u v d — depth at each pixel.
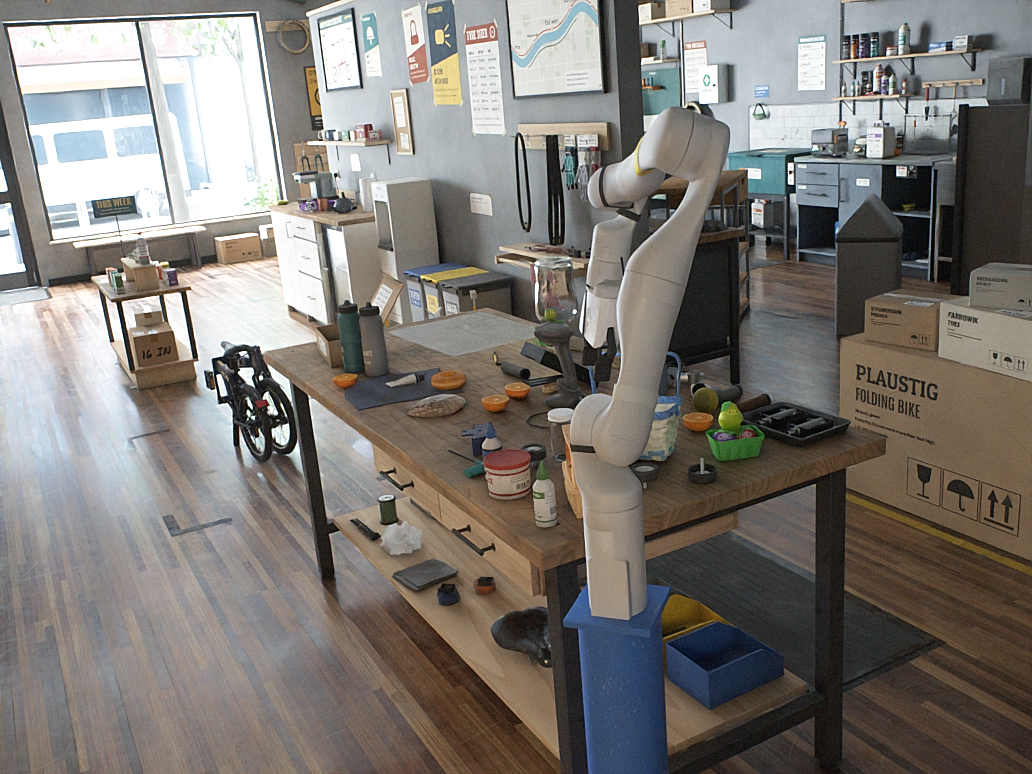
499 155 5.853
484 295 5.879
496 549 2.102
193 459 5.113
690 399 2.587
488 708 2.838
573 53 4.909
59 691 3.111
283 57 11.851
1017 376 3.293
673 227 1.414
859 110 8.674
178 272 11.359
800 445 2.192
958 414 3.527
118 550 4.101
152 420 5.838
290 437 4.916
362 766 2.637
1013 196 5.343
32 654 3.344
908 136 8.280
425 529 3.481
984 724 2.591
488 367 3.050
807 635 3.055
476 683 2.963
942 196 7.389
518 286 5.990
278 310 8.720
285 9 11.744
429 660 3.105
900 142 8.180
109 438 5.573
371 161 7.743
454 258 6.735
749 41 9.685
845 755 2.520
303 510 4.345
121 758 2.756
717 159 1.396
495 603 2.938
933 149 8.073
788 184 8.803
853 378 3.937
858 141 8.188
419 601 2.988
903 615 3.128
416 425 2.568
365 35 7.304
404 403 2.762
